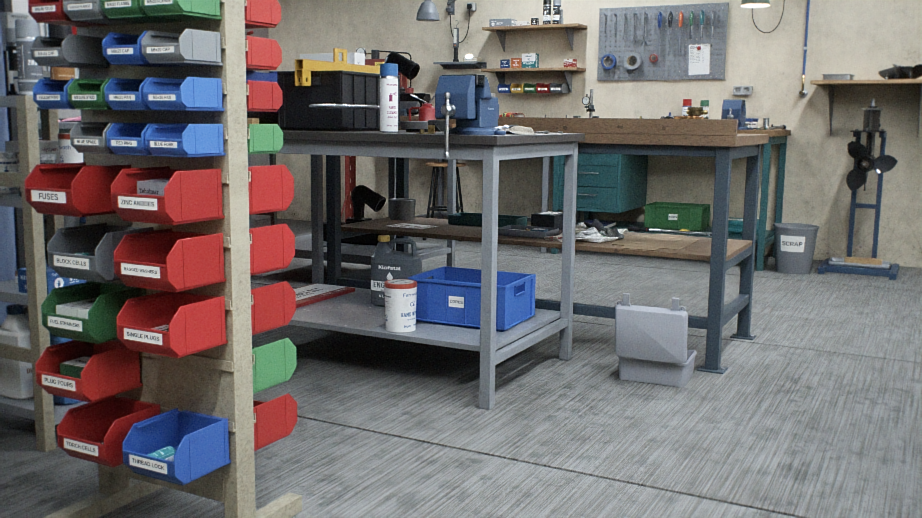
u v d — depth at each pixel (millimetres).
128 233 1946
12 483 2370
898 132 6036
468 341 3149
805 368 3563
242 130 1928
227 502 2023
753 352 3800
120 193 1817
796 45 6262
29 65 2511
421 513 2218
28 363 2729
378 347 3812
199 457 1906
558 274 5653
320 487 2367
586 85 6996
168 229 1973
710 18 6489
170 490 2337
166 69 1947
